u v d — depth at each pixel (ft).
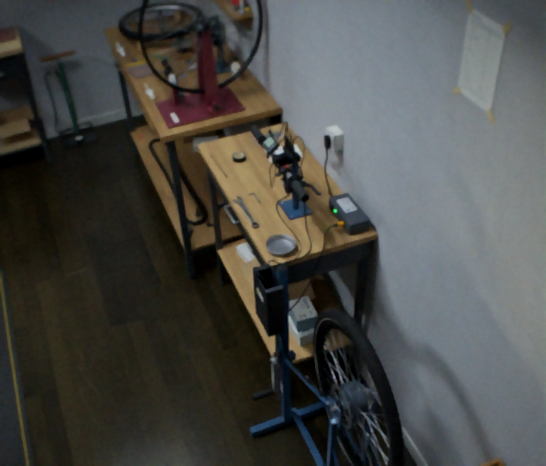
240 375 9.829
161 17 11.306
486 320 6.046
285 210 8.072
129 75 10.506
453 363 6.923
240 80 10.181
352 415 7.131
